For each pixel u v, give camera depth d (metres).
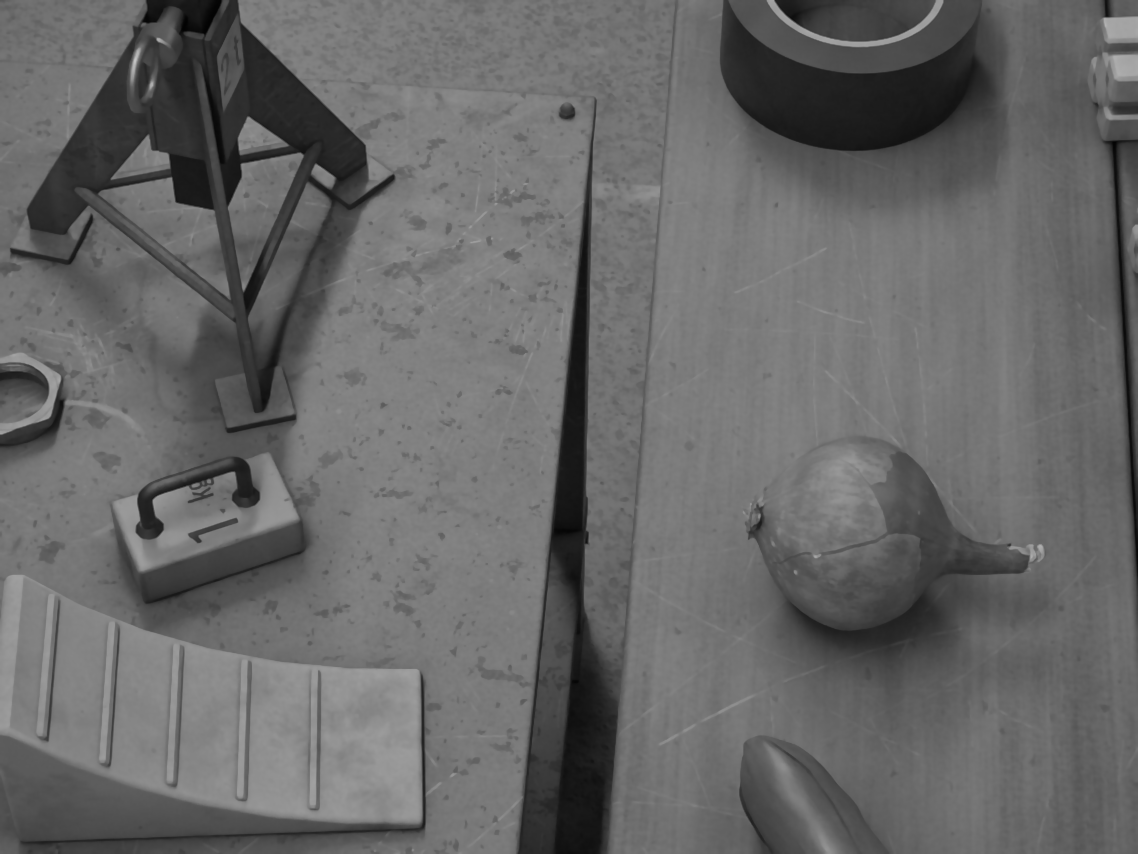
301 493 1.511
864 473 1.073
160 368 1.565
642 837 1.059
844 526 1.067
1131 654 1.112
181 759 1.363
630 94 2.437
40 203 1.602
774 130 1.288
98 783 1.337
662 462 1.170
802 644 1.114
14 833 1.381
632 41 2.478
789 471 1.093
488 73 2.452
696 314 1.221
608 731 2.035
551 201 1.645
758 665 1.108
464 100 1.696
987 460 1.172
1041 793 1.073
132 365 1.566
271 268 1.611
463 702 1.430
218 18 1.449
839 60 1.249
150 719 1.367
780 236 1.249
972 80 1.311
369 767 1.394
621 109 2.425
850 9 1.340
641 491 1.161
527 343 1.578
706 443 1.176
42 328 1.582
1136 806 1.069
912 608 1.125
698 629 1.118
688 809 1.067
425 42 2.475
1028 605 1.127
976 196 1.265
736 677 1.104
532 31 2.485
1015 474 1.168
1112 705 1.097
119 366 1.565
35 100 1.693
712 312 1.221
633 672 1.105
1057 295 1.229
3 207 1.639
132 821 1.365
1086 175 1.274
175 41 1.422
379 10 2.500
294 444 1.532
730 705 1.096
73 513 1.502
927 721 1.092
